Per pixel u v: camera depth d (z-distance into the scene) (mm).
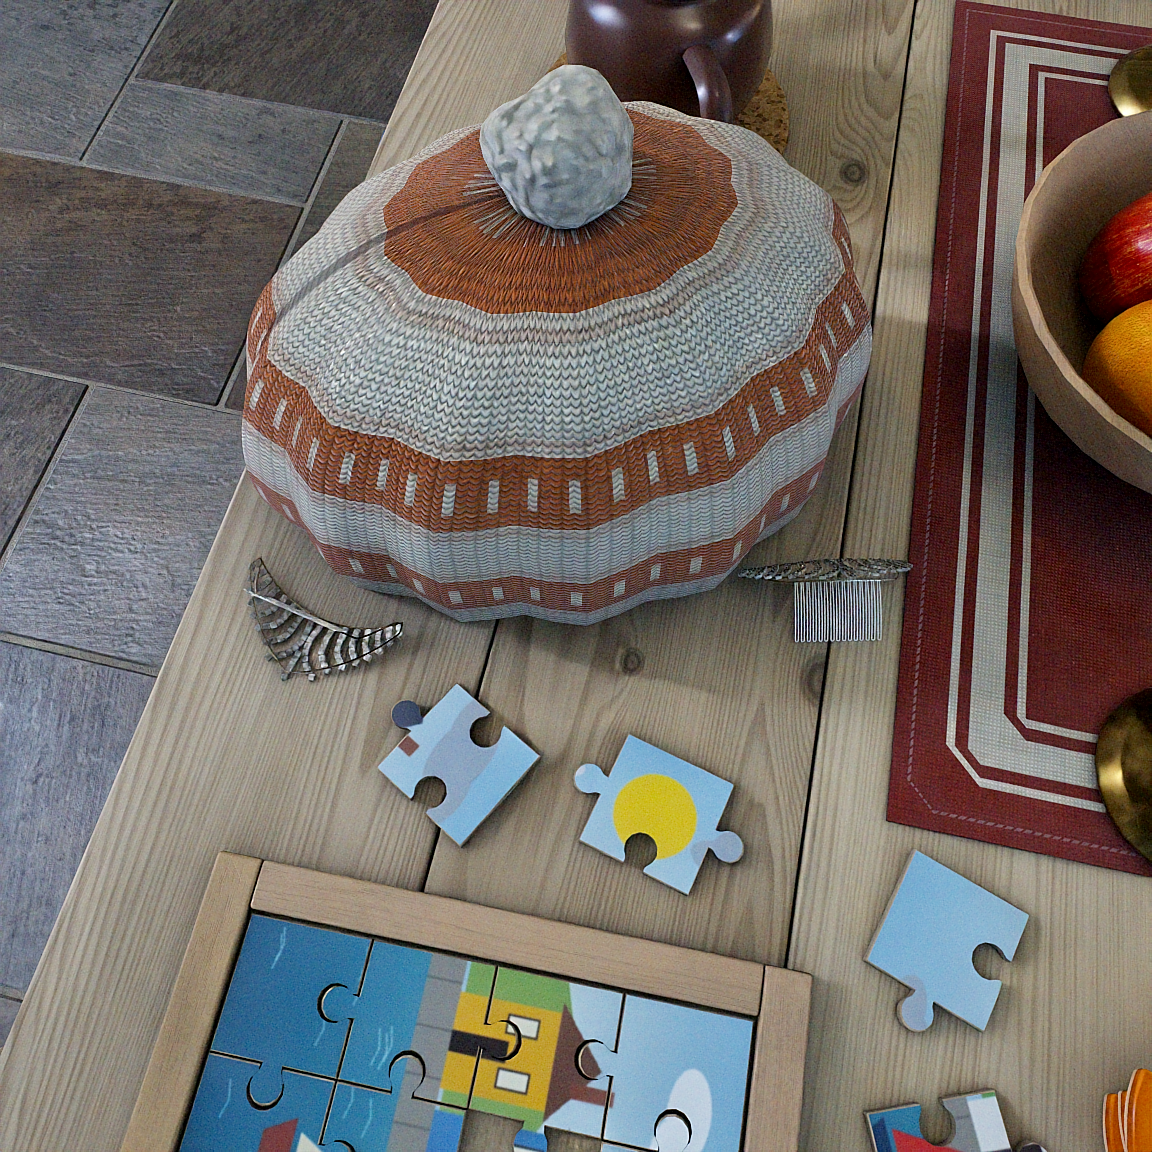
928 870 434
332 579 498
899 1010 414
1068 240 534
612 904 435
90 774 1214
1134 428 428
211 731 466
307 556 503
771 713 469
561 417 356
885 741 464
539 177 321
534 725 467
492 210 349
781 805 452
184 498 1367
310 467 389
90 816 1193
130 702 1250
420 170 368
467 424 357
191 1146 388
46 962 426
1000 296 565
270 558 502
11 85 1688
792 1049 400
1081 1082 407
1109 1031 414
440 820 443
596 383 352
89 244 1547
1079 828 445
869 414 536
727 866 441
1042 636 482
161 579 1318
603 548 405
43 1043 413
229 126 1648
